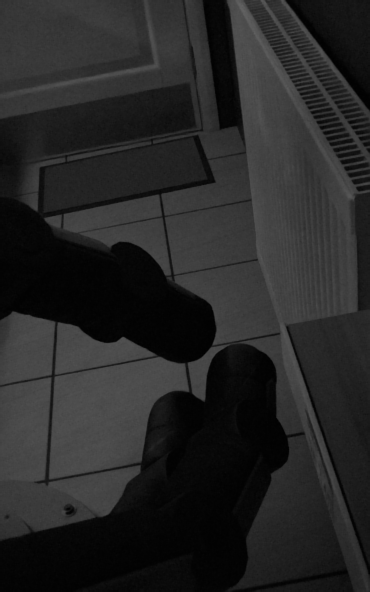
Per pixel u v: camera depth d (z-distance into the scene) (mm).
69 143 2541
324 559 1216
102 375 1655
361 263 738
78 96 2450
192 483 138
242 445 150
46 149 2546
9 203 160
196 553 124
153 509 128
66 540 110
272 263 1424
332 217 790
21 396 1641
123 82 2438
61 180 2427
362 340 490
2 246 151
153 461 175
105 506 1369
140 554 115
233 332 1702
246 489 143
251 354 174
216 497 136
